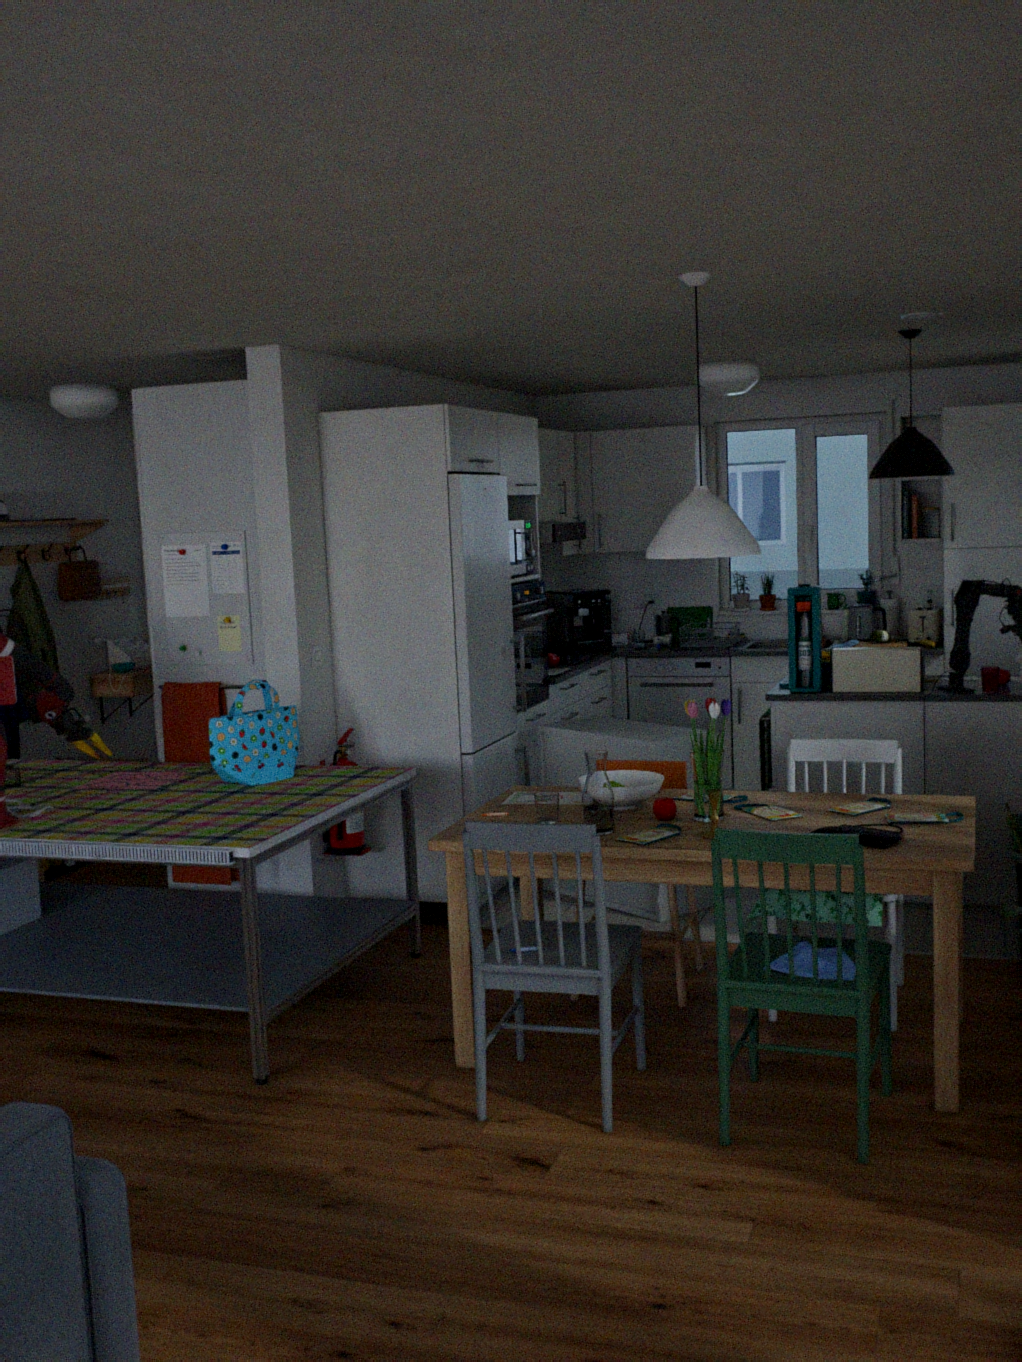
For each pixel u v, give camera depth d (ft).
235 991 14.790
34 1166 7.540
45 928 17.422
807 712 19.606
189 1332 9.913
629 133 8.472
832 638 26.894
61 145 8.197
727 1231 10.968
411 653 19.031
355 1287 10.400
